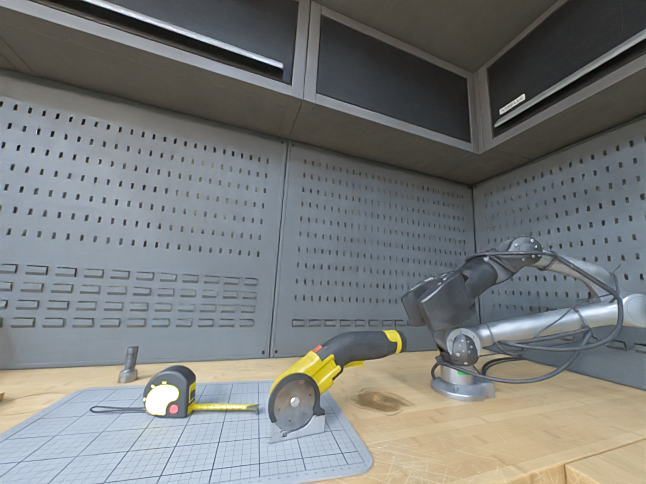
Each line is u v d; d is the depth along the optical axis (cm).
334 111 69.9
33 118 61.0
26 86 61.5
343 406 44.3
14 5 47.2
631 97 60.2
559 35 67.9
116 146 73.1
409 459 31.1
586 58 61.8
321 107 68.6
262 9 66.1
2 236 55.7
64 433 32.2
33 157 59.8
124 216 64.3
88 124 64.8
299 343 74.6
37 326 55.4
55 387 46.0
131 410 37.7
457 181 109.1
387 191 94.9
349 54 74.0
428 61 85.9
